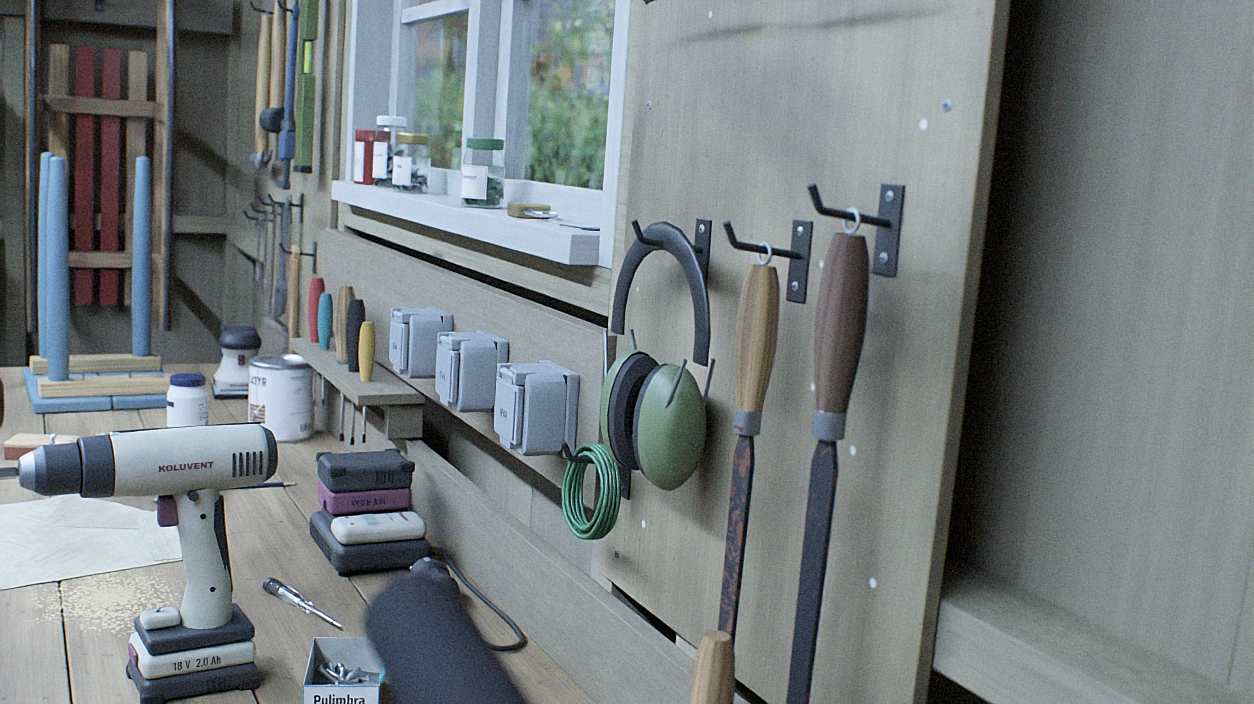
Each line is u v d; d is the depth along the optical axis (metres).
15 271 2.844
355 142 1.836
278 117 2.201
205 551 1.038
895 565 0.727
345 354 1.730
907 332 0.715
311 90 1.998
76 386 2.021
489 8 1.486
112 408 2.058
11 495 1.548
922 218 0.701
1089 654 0.642
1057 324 0.714
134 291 2.253
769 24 0.839
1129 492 0.668
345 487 1.394
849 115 0.761
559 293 1.197
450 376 1.249
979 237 0.670
